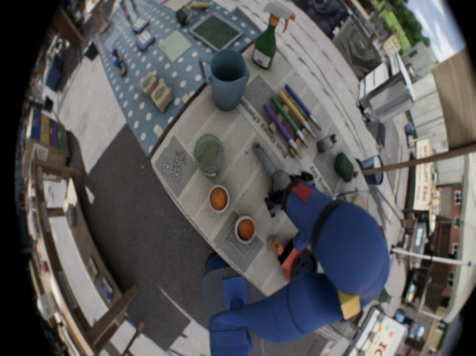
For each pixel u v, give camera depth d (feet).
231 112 1.430
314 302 0.408
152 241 3.150
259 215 1.425
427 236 6.148
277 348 3.630
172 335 2.982
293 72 1.629
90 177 2.635
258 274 1.385
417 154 5.298
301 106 1.496
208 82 1.270
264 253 1.411
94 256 2.079
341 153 1.584
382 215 5.057
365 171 3.448
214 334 0.718
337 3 3.313
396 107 3.074
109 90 2.908
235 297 2.561
